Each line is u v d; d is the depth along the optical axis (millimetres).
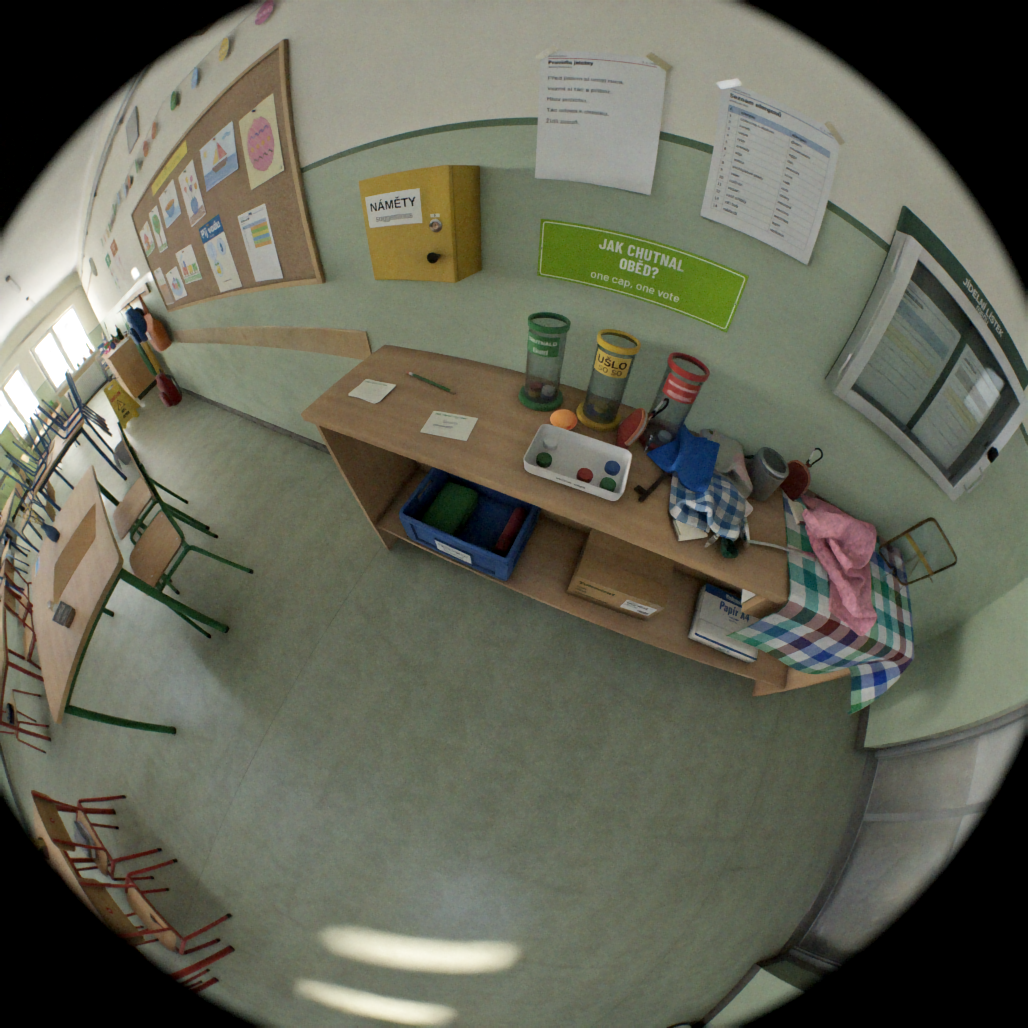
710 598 995
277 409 1597
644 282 480
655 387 658
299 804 769
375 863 668
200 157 304
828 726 825
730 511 540
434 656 1156
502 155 361
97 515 649
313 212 552
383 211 439
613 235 430
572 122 264
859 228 150
